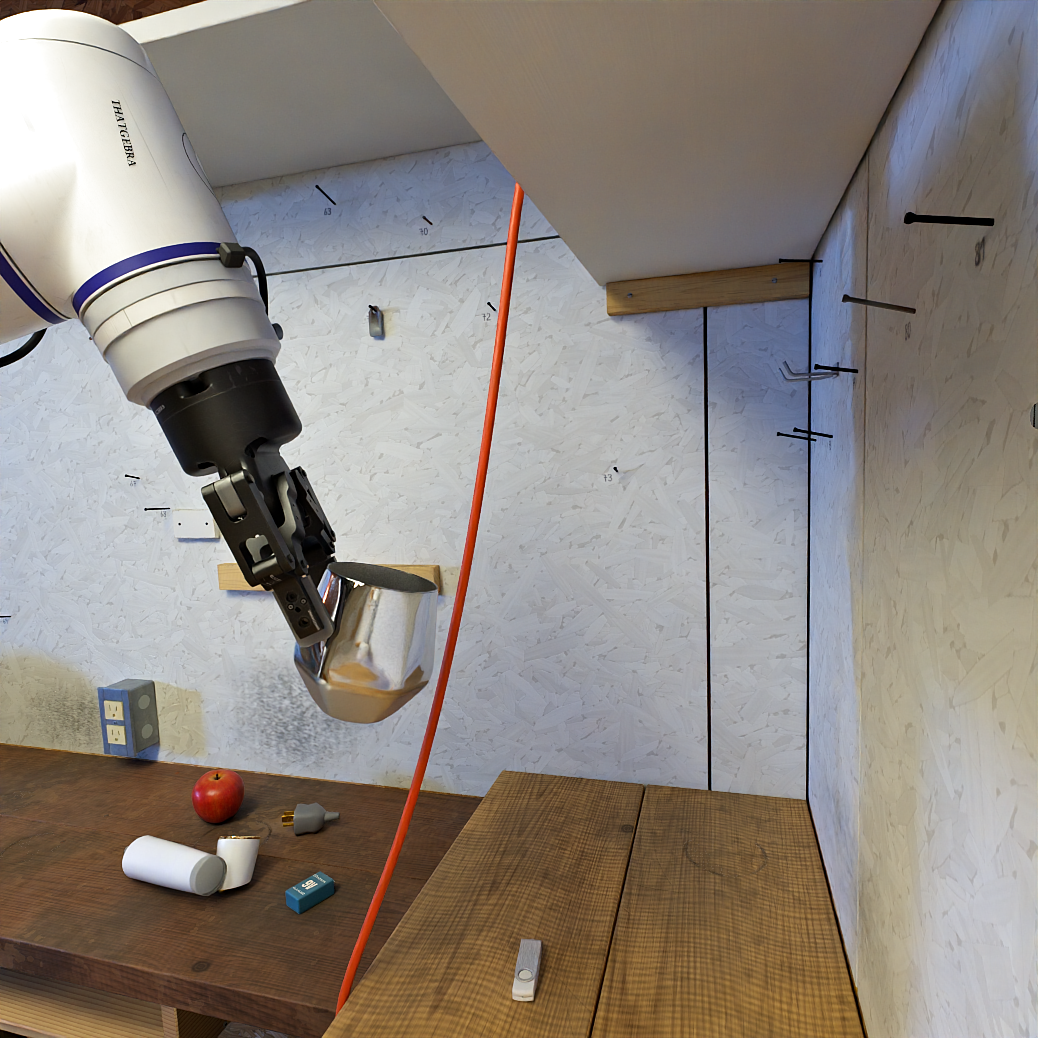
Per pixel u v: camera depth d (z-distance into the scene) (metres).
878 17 0.312
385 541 0.948
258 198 0.945
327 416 0.952
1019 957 0.238
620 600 0.864
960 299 0.292
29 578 1.143
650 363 0.821
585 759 0.900
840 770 0.597
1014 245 0.238
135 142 0.362
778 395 0.785
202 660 1.060
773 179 0.505
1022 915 0.236
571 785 0.880
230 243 0.384
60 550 1.117
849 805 0.556
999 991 0.256
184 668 1.072
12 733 1.195
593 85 0.361
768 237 0.652
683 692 0.854
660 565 0.844
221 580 1.010
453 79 0.349
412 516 0.932
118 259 0.358
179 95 0.718
